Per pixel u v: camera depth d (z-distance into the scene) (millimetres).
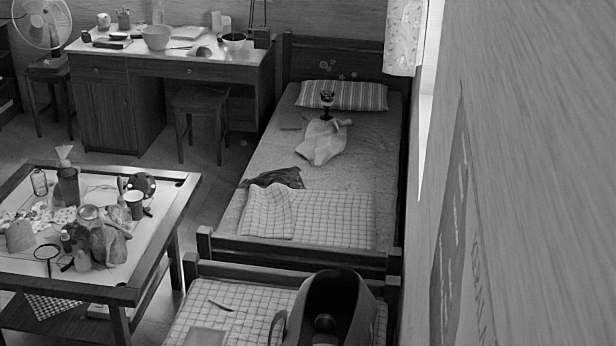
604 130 325
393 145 3428
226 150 4222
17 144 4201
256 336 2163
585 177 350
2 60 4412
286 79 4150
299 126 3537
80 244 2316
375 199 2955
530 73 524
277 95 4308
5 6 4245
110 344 2409
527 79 534
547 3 480
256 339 2153
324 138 3329
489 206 667
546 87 463
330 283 2278
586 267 332
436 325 1050
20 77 4519
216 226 3465
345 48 4072
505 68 648
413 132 3030
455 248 910
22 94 4589
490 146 700
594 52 353
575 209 363
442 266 1062
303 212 2804
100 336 2442
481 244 682
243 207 2858
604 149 322
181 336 2149
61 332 2448
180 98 3874
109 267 2264
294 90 4043
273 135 3487
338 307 2278
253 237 2562
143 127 4084
